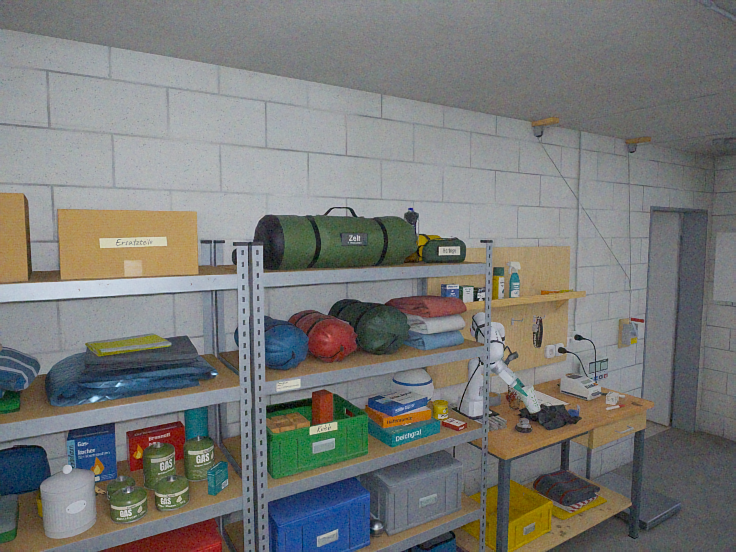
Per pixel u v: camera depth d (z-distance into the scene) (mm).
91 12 1488
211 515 1565
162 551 1575
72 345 1772
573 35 1669
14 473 1575
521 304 3011
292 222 1696
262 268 1597
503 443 2261
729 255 4118
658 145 3728
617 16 1516
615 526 3001
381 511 2080
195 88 1936
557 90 2317
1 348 1416
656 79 2134
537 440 2292
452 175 2671
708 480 3551
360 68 2020
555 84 2224
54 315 1735
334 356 1852
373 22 1576
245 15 1522
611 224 3492
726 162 4188
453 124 2650
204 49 1803
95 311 1804
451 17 1537
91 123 1754
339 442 1856
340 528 1882
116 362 1481
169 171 1907
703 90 2287
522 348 3045
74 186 1740
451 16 1530
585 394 2833
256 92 2067
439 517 2146
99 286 1352
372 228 1860
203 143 1967
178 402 1487
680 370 4477
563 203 3189
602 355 3546
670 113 2735
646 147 3667
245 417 1602
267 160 2114
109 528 1429
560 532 2594
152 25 1589
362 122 2350
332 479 1798
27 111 1650
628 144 3512
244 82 2037
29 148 1661
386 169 2441
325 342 1824
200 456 1708
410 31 1646
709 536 2883
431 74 2094
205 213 1991
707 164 4197
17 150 1643
